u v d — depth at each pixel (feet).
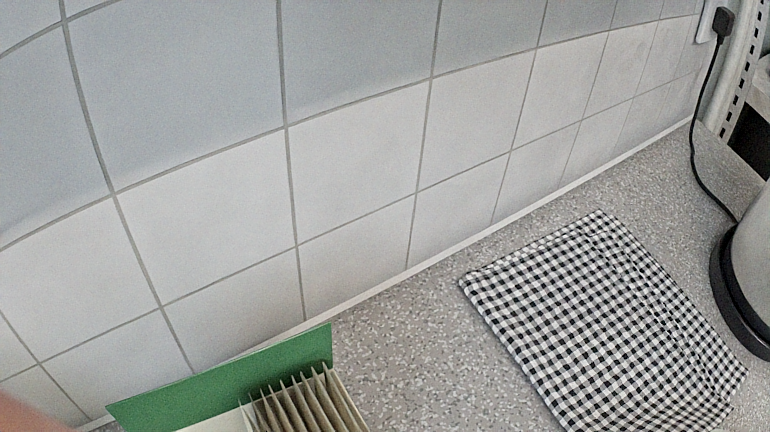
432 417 1.259
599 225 1.732
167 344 1.131
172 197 0.889
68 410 1.052
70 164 0.716
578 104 1.519
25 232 0.724
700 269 1.630
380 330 1.426
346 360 1.357
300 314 1.373
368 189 1.201
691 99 2.162
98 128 0.712
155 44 0.687
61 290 0.847
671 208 1.832
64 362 0.956
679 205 1.847
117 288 0.936
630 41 1.468
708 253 1.684
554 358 1.369
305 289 1.312
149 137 0.783
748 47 2.190
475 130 1.294
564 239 1.671
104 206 0.807
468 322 1.458
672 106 2.045
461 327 1.445
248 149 0.925
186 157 0.854
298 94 0.911
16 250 0.728
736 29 1.951
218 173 0.919
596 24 1.300
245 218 1.032
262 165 0.970
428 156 1.252
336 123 1.011
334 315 1.449
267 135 0.931
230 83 0.813
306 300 1.347
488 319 1.433
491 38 1.103
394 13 0.911
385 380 1.324
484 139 1.343
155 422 0.885
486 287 1.516
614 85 1.584
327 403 0.957
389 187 1.242
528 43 1.188
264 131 0.921
